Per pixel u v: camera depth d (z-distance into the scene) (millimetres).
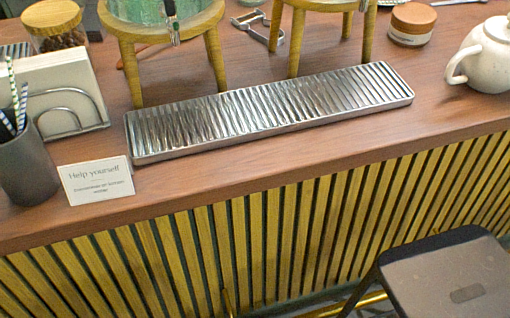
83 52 646
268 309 1421
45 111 663
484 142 1046
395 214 1173
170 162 669
